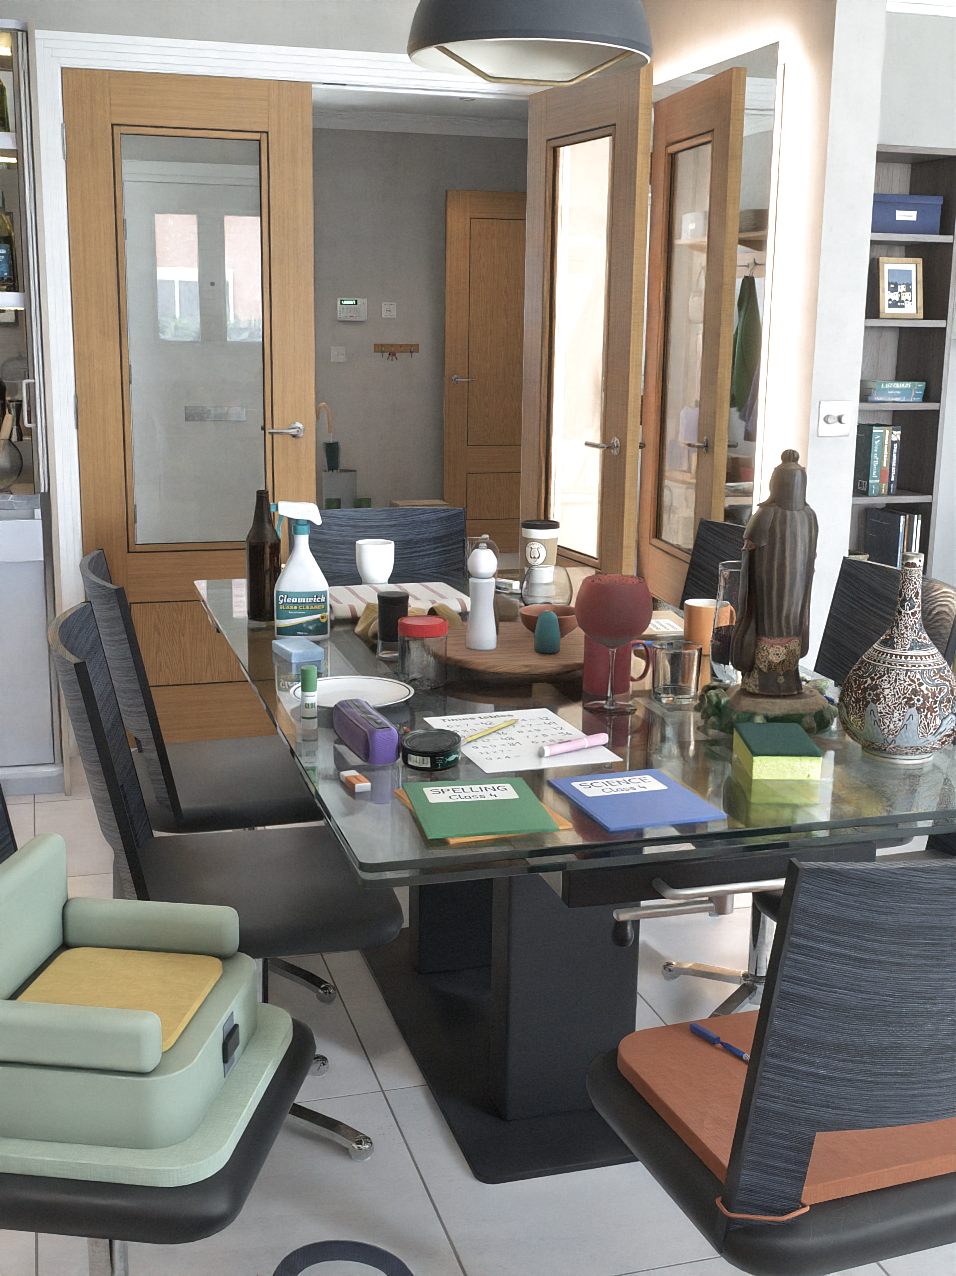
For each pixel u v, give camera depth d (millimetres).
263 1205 2311
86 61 4205
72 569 4492
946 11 4924
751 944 2962
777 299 3691
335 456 8409
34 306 3941
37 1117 1593
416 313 8563
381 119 8225
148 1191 1551
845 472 3622
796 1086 1437
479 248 8216
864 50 3401
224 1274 2145
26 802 4177
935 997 1413
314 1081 2686
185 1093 1594
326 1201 2324
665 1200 2341
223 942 1842
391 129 8288
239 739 3192
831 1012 1402
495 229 8216
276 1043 1821
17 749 4236
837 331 3534
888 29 4891
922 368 4987
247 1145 1642
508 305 8327
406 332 8570
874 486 4930
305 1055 1858
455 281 8221
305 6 4351
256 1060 1779
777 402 3716
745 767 2086
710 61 3984
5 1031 1575
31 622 4171
